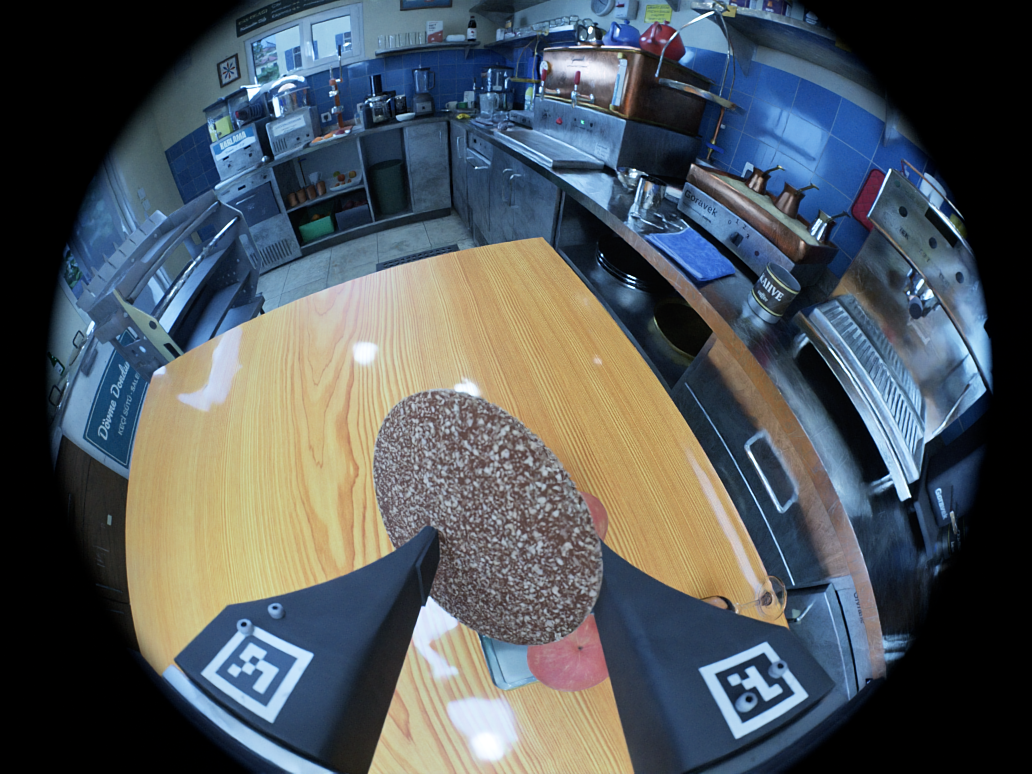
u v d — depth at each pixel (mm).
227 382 484
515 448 76
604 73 608
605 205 641
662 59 483
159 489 315
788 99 382
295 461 414
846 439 313
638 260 902
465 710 236
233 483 370
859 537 217
